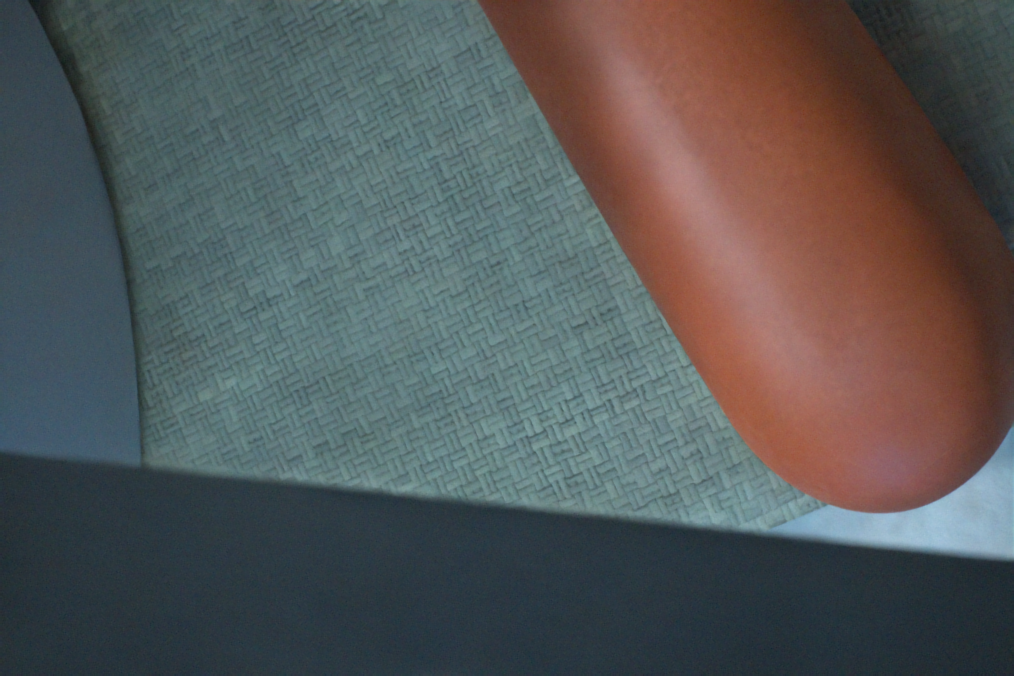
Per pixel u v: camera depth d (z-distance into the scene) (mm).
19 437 254
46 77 269
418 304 261
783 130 216
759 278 219
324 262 265
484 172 255
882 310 214
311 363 267
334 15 260
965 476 222
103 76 273
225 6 266
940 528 242
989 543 240
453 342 259
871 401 217
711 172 219
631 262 232
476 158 255
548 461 257
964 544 241
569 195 252
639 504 253
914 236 214
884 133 216
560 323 254
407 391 263
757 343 220
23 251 257
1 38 265
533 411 257
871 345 215
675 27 219
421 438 263
